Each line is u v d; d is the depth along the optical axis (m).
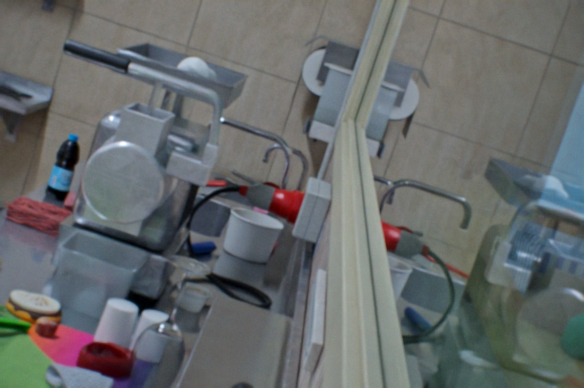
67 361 1.810
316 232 2.541
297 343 1.894
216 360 1.683
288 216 2.563
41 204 2.523
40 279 2.164
